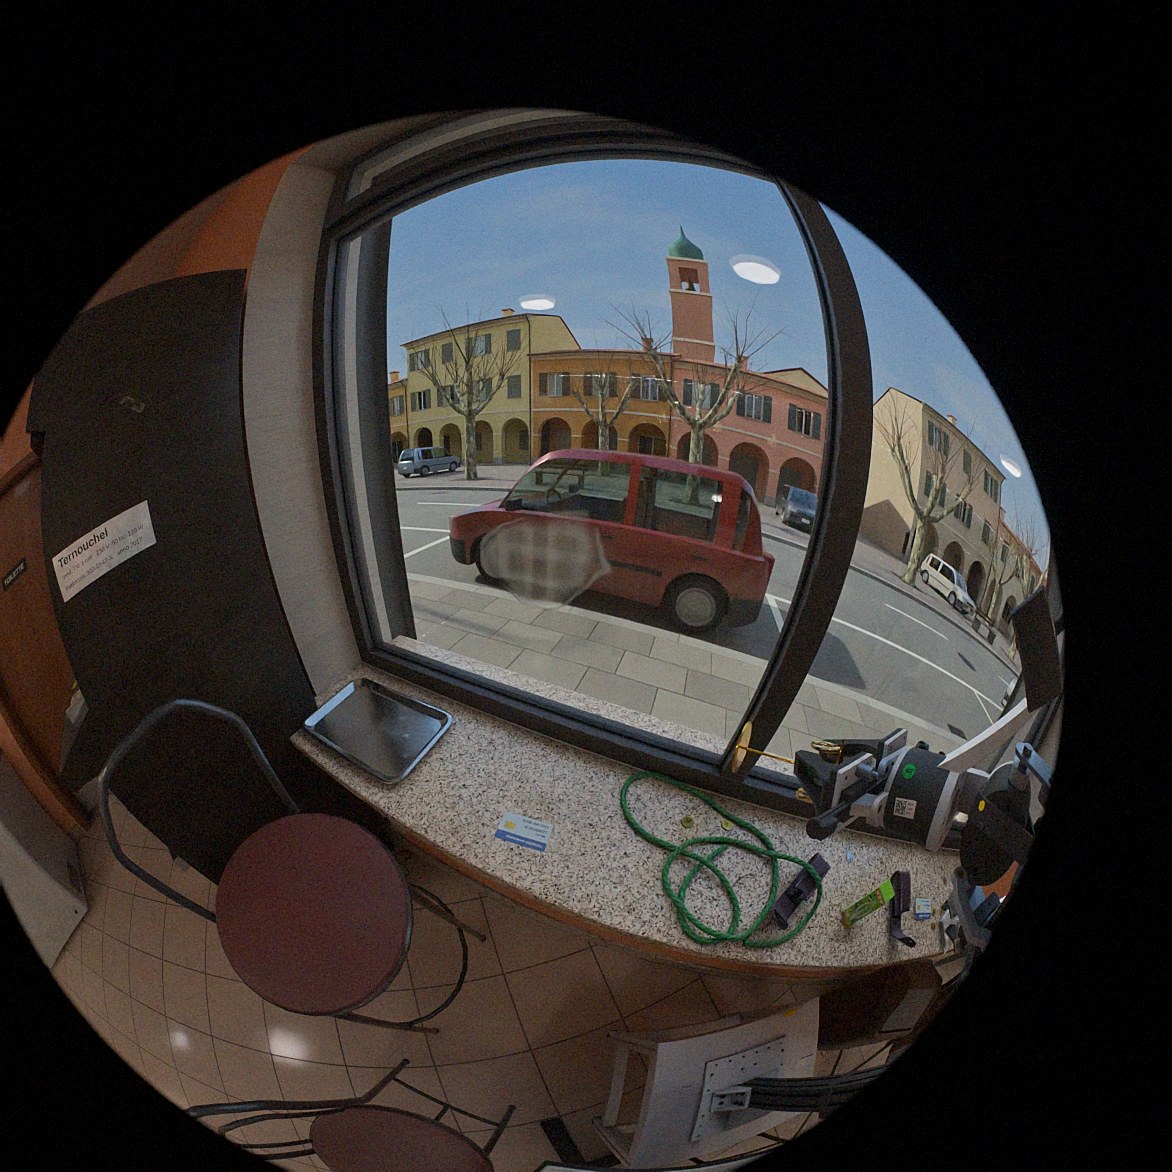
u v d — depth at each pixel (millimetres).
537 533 514
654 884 439
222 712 437
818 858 366
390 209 197
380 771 629
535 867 481
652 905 410
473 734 718
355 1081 397
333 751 647
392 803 575
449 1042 594
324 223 196
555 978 795
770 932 321
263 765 508
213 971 575
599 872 467
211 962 604
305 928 368
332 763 642
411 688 842
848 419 186
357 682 840
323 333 421
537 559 538
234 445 390
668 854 478
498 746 691
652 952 766
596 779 618
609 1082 400
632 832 521
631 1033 513
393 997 712
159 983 371
